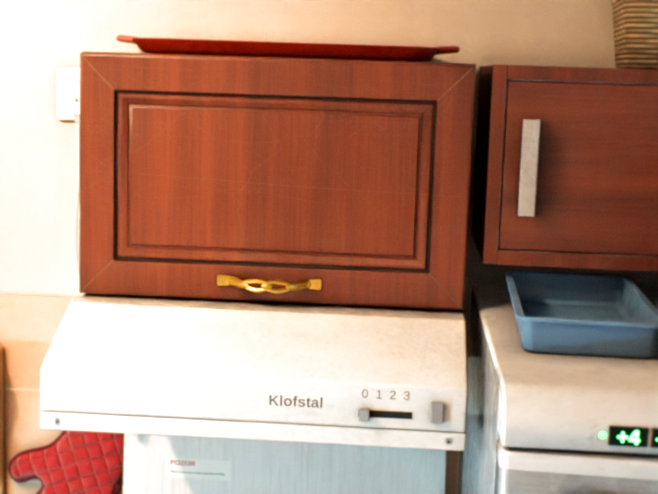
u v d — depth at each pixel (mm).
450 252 1492
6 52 1815
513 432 1125
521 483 1131
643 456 1131
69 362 1396
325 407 1371
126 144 1508
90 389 1387
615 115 1475
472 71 1458
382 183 1492
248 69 1477
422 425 1366
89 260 1525
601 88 1472
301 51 1513
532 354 1283
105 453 1859
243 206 1508
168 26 1792
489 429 1282
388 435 1370
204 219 1514
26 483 1906
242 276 1515
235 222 1511
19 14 1805
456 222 1486
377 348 1419
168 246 1525
